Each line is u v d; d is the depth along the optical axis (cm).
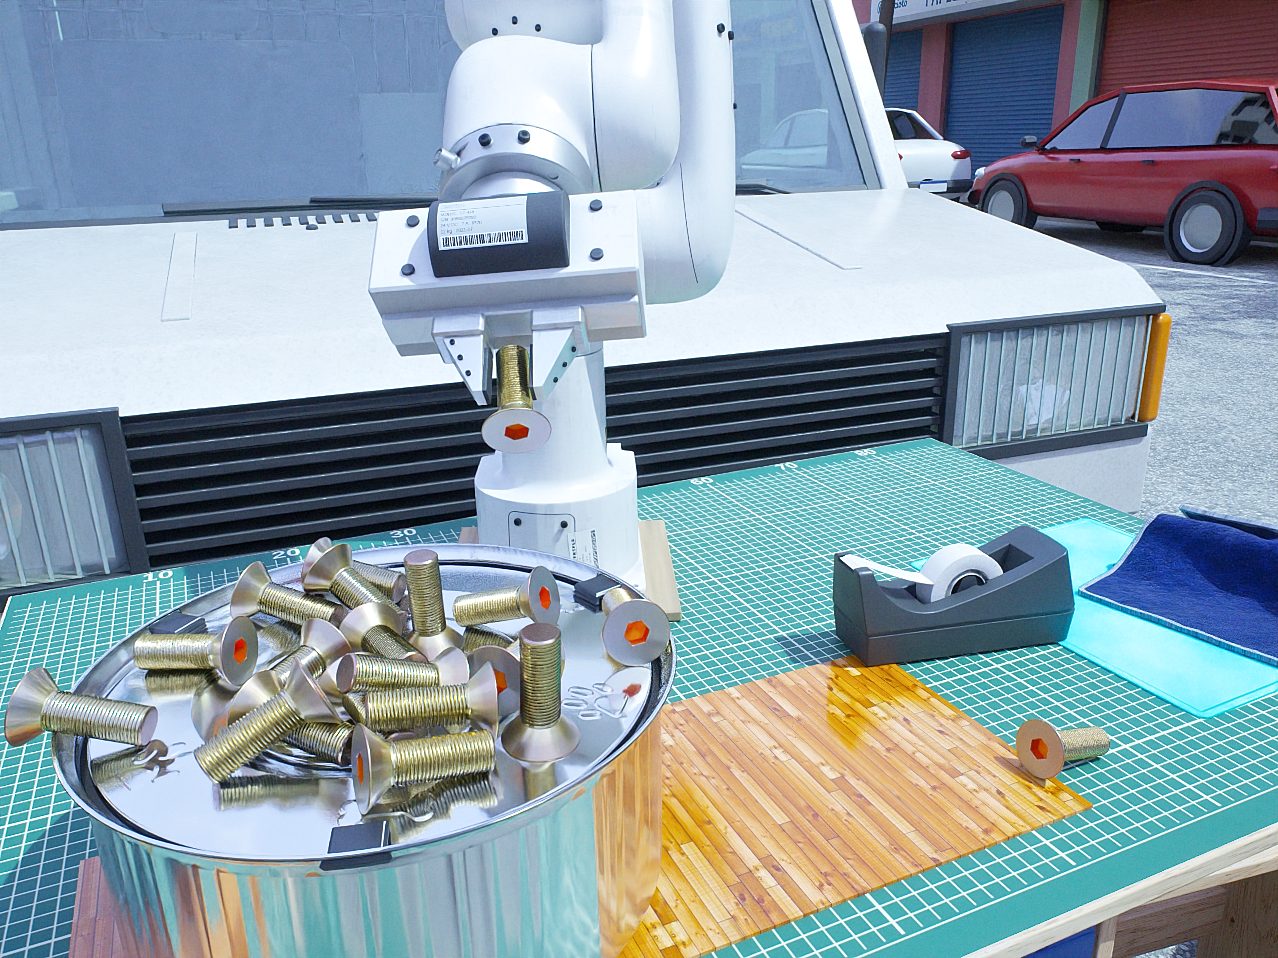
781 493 95.4
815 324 119.0
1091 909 44.2
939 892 45.2
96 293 112.8
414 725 37.4
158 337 101.3
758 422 117.9
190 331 103.1
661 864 47.0
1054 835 48.6
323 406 99.9
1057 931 43.5
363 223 144.8
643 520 89.5
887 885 45.6
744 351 114.0
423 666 40.3
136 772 37.6
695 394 113.9
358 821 34.6
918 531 85.6
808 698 60.5
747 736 56.8
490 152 46.7
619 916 40.6
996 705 59.7
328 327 105.6
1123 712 58.6
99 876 47.1
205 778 37.0
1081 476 137.7
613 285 45.0
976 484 96.5
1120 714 58.5
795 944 42.5
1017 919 43.6
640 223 66.8
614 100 49.2
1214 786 51.9
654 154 50.7
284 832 34.2
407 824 34.5
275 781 36.7
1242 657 64.1
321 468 104.0
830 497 94.0
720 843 48.3
